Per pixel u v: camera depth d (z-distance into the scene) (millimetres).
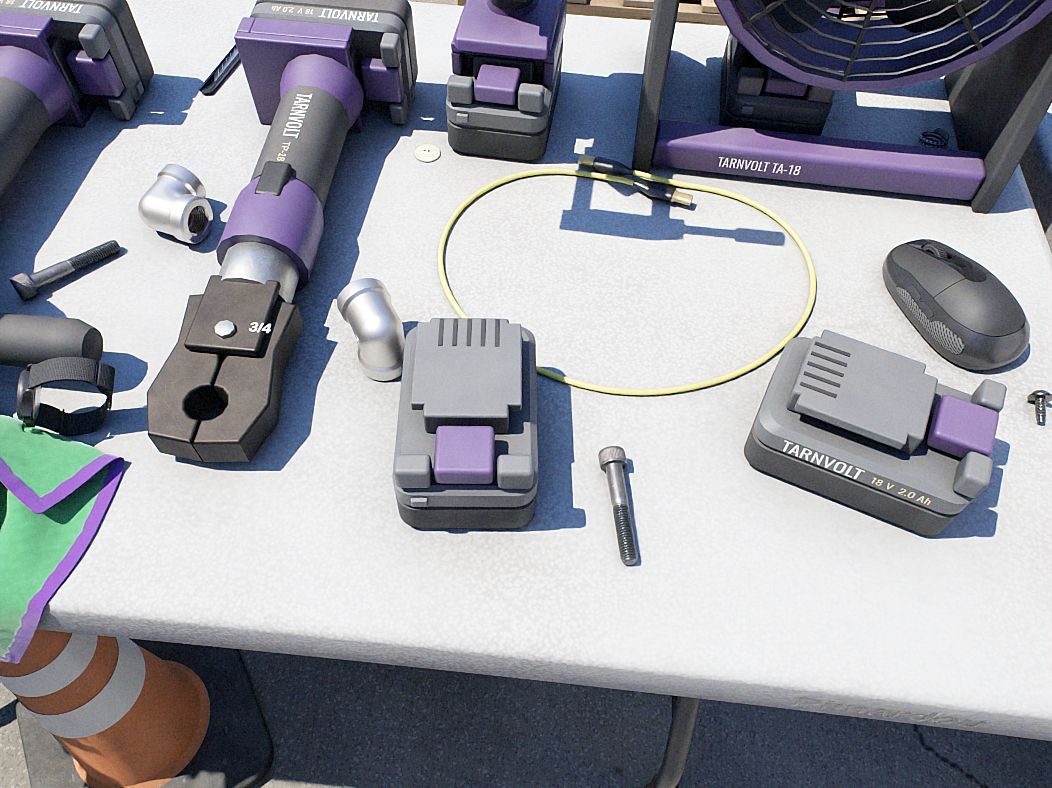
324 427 519
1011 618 460
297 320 532
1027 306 591
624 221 632
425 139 682
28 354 502
